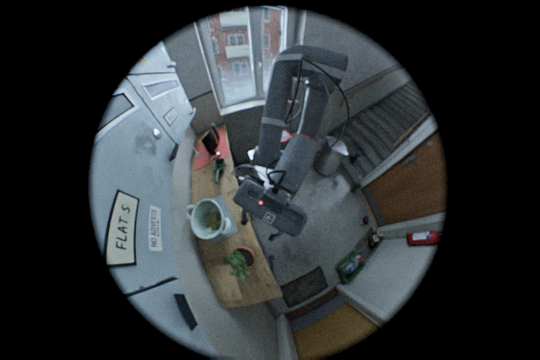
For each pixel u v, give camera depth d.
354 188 1.293
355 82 0.654
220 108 0.817
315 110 0.279
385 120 0.995
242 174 1.546
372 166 1.224
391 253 0.527
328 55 0.096
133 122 0.053
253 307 0.464
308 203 1.334
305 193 1.398
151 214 0.086
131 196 0.056
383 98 0.854
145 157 0.089
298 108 1.041
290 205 0.226
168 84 0.120
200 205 0.442
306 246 1.083
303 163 0.217
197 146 0.751
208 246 0.417
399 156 0.520
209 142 0.608
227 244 0.430
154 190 0.106
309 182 1.474
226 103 0.794
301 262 0.992
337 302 0.552
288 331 0.364
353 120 1.424
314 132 0.373
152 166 0.107
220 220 0.460
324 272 0.890
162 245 0.085
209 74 0.435
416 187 0.380
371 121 1.146
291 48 0.111
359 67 0.426
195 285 0.232
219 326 0.147
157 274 0.051
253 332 0.230
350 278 0.696
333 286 0.763
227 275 0.352
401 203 0.603
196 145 0.767
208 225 0.446
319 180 1.488
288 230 0.235
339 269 0.795
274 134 0.289
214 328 0.125
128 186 0.053
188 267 0.265
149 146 0.098
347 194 1.371
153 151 0.110
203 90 0.497
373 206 1.130
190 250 0.342
